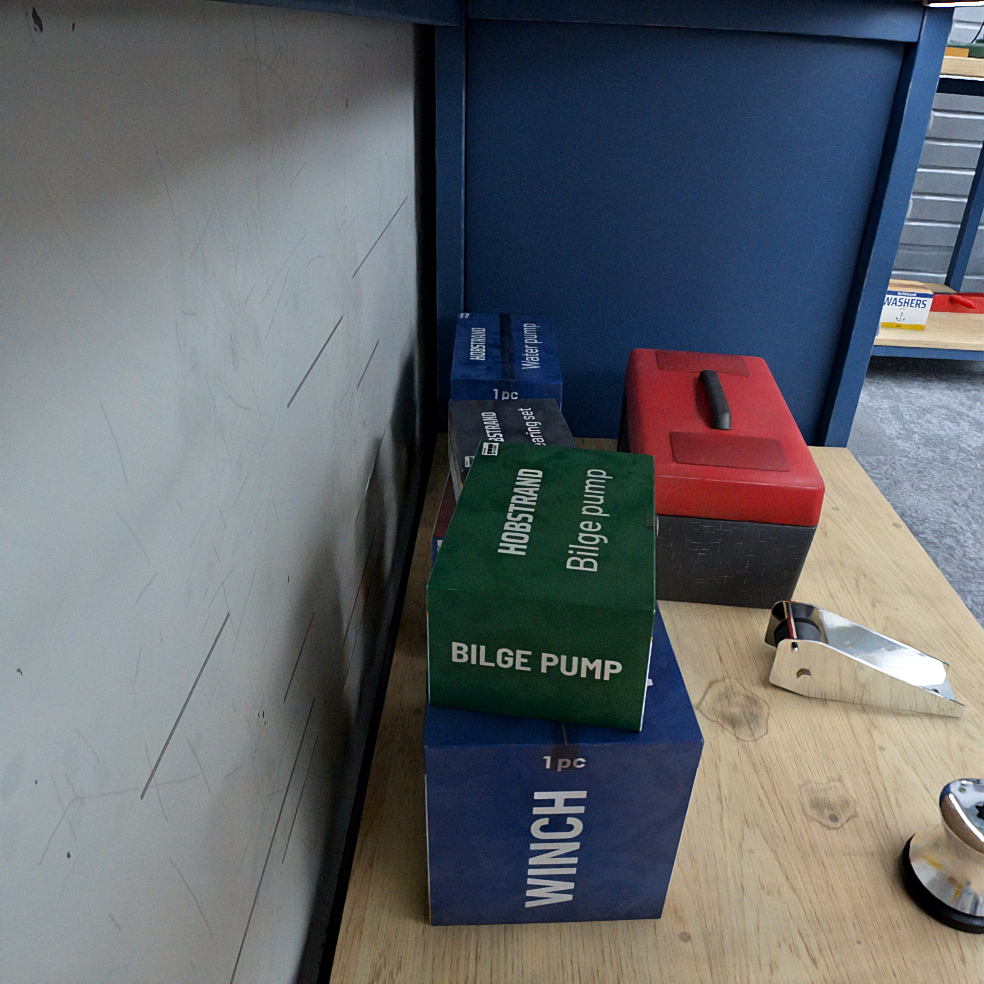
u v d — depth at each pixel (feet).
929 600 3.192
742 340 4.243
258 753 1.589
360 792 2.826
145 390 1.032
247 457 1.465
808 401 4.409
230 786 1.420
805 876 2.112
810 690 2.693
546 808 1.756
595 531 1.770
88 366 0.884
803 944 1.945
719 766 2.440
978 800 1.989
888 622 3.065
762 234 3.961
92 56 0.849
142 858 1.056
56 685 0.837
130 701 1.016
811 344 4.242
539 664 1.640
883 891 2.072
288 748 1.824
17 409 0.753
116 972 0.978
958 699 2.704
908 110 3.514
